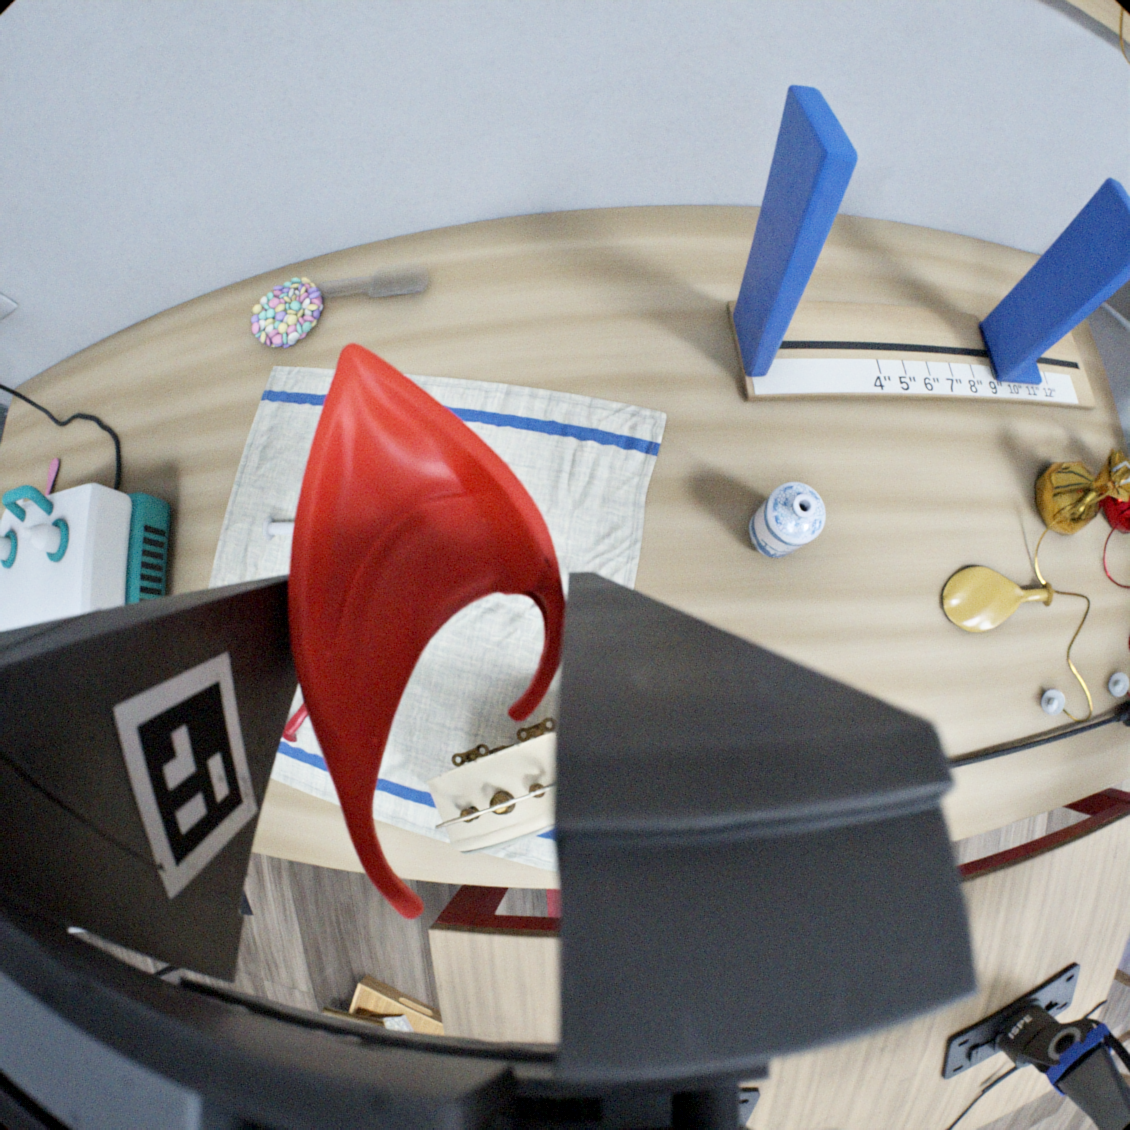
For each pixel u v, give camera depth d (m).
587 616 0.071
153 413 0.492
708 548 0.411
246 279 0.502
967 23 0.172
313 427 0.460
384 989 1.114
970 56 0.203
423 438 0.114
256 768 0.091
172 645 0.070
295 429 0.462
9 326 0.422
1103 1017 0.786
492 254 0.466
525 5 0.236
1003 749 0.352
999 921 0.351
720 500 0.414
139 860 0.054
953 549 0.388
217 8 0.174
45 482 0.510
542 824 0.286
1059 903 0.340
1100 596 0.361
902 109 0.288
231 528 0.457
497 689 0.412
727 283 0.438
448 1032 0.396
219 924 0.069
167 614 0.069
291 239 0.461
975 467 0.394
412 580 0.117
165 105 0.244
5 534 0.360
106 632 0.055
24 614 0.349
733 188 0.429
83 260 0.381
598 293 0.449
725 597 0.405
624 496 0.421
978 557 0.384
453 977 0.405
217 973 0.064
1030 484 0.385
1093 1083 0.141
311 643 0.107
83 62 0.157
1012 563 0.379
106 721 0.053
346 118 0.323
